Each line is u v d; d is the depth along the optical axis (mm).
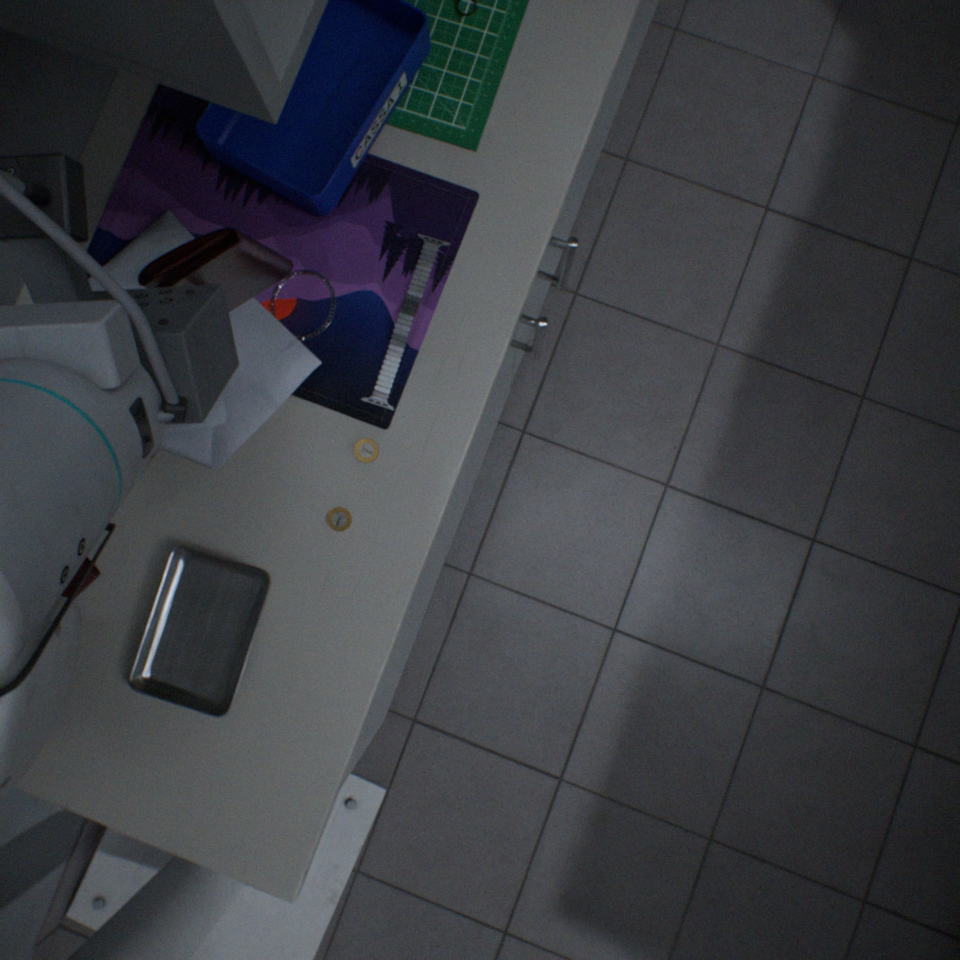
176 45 456
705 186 1779
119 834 1675
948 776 1649
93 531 413
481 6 874
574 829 1661
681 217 1773
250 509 834
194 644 819
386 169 861
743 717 1672
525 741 1680
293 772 809
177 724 817
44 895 1553
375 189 859
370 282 850
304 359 838
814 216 1764
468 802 1673
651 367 1744
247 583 823
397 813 1675
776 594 1693
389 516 829
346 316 847
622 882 1649
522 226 853
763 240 1763
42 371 428
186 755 813
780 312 1747
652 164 1786
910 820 1643
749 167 1779
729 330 1747
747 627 1688
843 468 1712
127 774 813
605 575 1706
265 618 824
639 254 1768
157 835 807
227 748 813
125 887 1665
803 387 1730
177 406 489
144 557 833
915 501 1701
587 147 1244
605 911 1645
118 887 1666
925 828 1641
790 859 1643
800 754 1661
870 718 1664
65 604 421
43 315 441
